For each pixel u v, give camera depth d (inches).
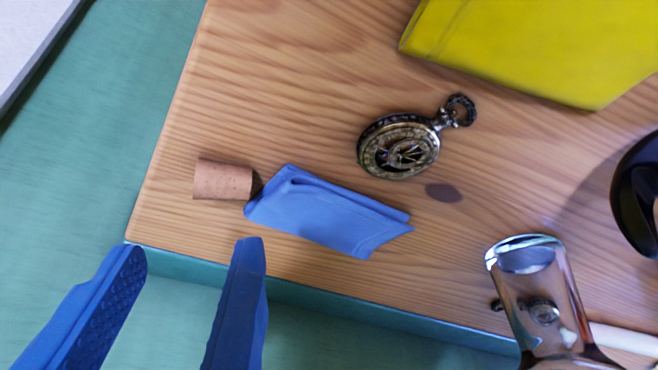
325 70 7.95
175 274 14.42
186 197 11.06
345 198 10.41
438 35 6.91
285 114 8.81
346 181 10.49
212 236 12.53
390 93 8.36
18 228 13.31
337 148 9.58
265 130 9.17
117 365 12.54
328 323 16.84
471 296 15.51
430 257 13.36
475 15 6.61
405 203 11.17
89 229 14.33
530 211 11.38
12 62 15.69
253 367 5.16
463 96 8.23
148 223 12.02
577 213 11.43
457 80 8.11
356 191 10.80
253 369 5.15
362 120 8.91
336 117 8.86
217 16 7.15
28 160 14.65
